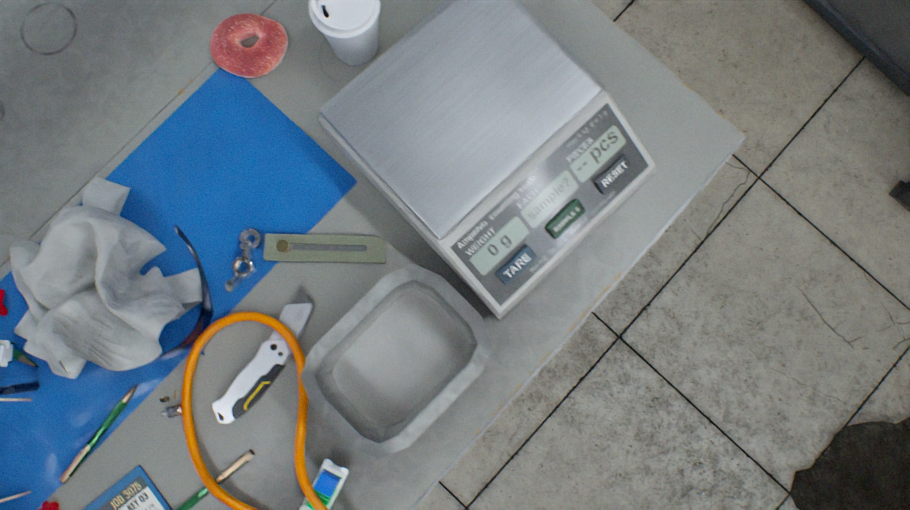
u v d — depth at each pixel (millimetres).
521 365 791
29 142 825
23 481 765
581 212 767
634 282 1760
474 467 1688
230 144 825
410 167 724
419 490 769
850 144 1820
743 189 1799
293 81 839
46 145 824
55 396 780
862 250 1778
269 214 813
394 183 721
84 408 778
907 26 1668
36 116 830
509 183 738
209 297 790
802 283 1763
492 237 744
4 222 810
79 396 780
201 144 825
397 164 724
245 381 766
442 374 783
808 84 1844
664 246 1774
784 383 1725
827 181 1804
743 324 1746
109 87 836
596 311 1748
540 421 1706
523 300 802
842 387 1725
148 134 827
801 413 1714
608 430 1704
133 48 844
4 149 823
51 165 821
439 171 723
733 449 1700
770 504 1681
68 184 817
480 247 742
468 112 733
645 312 1749
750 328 1745
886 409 1717
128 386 782
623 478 1687
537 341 795
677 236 1779
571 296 803
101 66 840
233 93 835
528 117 733
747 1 1878
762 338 1741
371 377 783
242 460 761
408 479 771
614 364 1729
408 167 723
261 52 818
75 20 848
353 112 732
